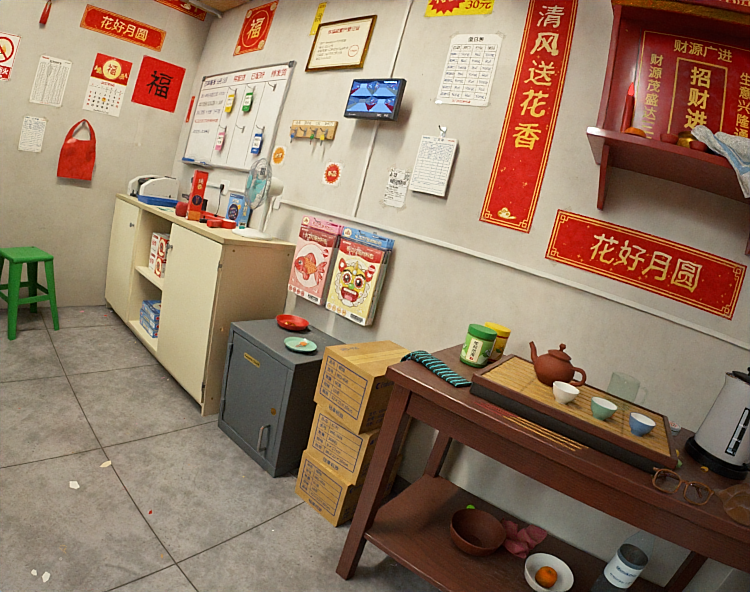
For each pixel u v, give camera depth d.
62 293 2.213
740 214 0.807
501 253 1.249
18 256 1.626
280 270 1.767
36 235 1.967
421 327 1.430
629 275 1.011
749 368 0.655
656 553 0.913
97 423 1.340
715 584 0.775
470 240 1.312
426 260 1.414
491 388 0.806
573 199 1.104
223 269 1.521
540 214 1.168
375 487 0.937
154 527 0.985
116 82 2.047
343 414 1.194
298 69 1.808
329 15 1.685
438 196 1.379
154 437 1.399
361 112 1.478
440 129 1.332
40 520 0.812
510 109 1.204
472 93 1.281
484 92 1.254
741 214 0.805
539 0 1.102
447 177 1.332
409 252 1.455
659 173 0.902
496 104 1.234
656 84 0.900
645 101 0.927
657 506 0.543
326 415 1.250
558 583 0.855
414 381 0.846
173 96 2.397
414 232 1.440
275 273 1.749
